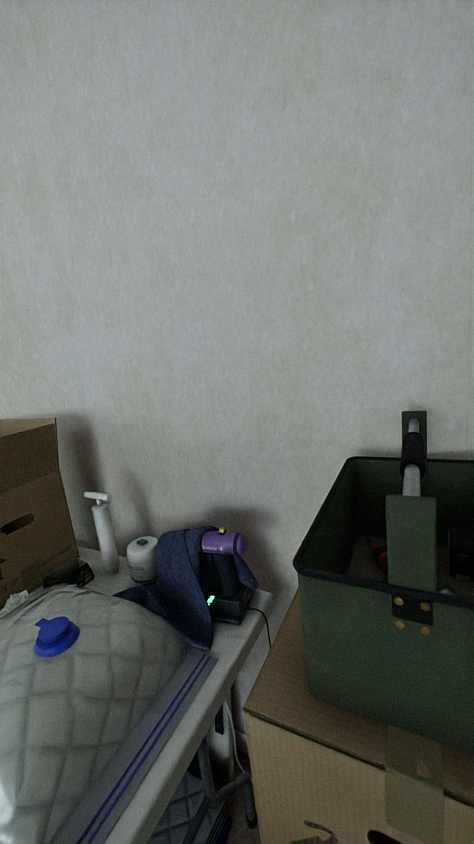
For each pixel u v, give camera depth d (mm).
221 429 937
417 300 664
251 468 922
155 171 853
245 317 833
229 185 778
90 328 1074
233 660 683
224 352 880
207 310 875
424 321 667
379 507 702
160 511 1117
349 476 677
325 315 748
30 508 964
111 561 986
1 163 1088
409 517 315
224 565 777
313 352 777
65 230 1030
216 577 852
